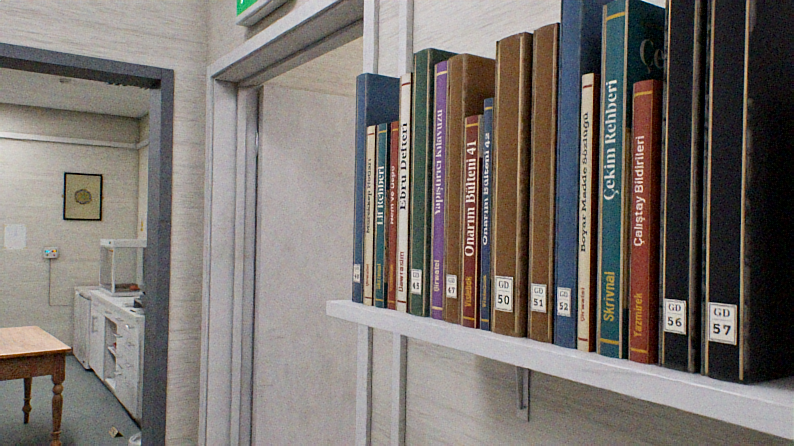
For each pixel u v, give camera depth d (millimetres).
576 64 558
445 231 706
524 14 946
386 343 1238
